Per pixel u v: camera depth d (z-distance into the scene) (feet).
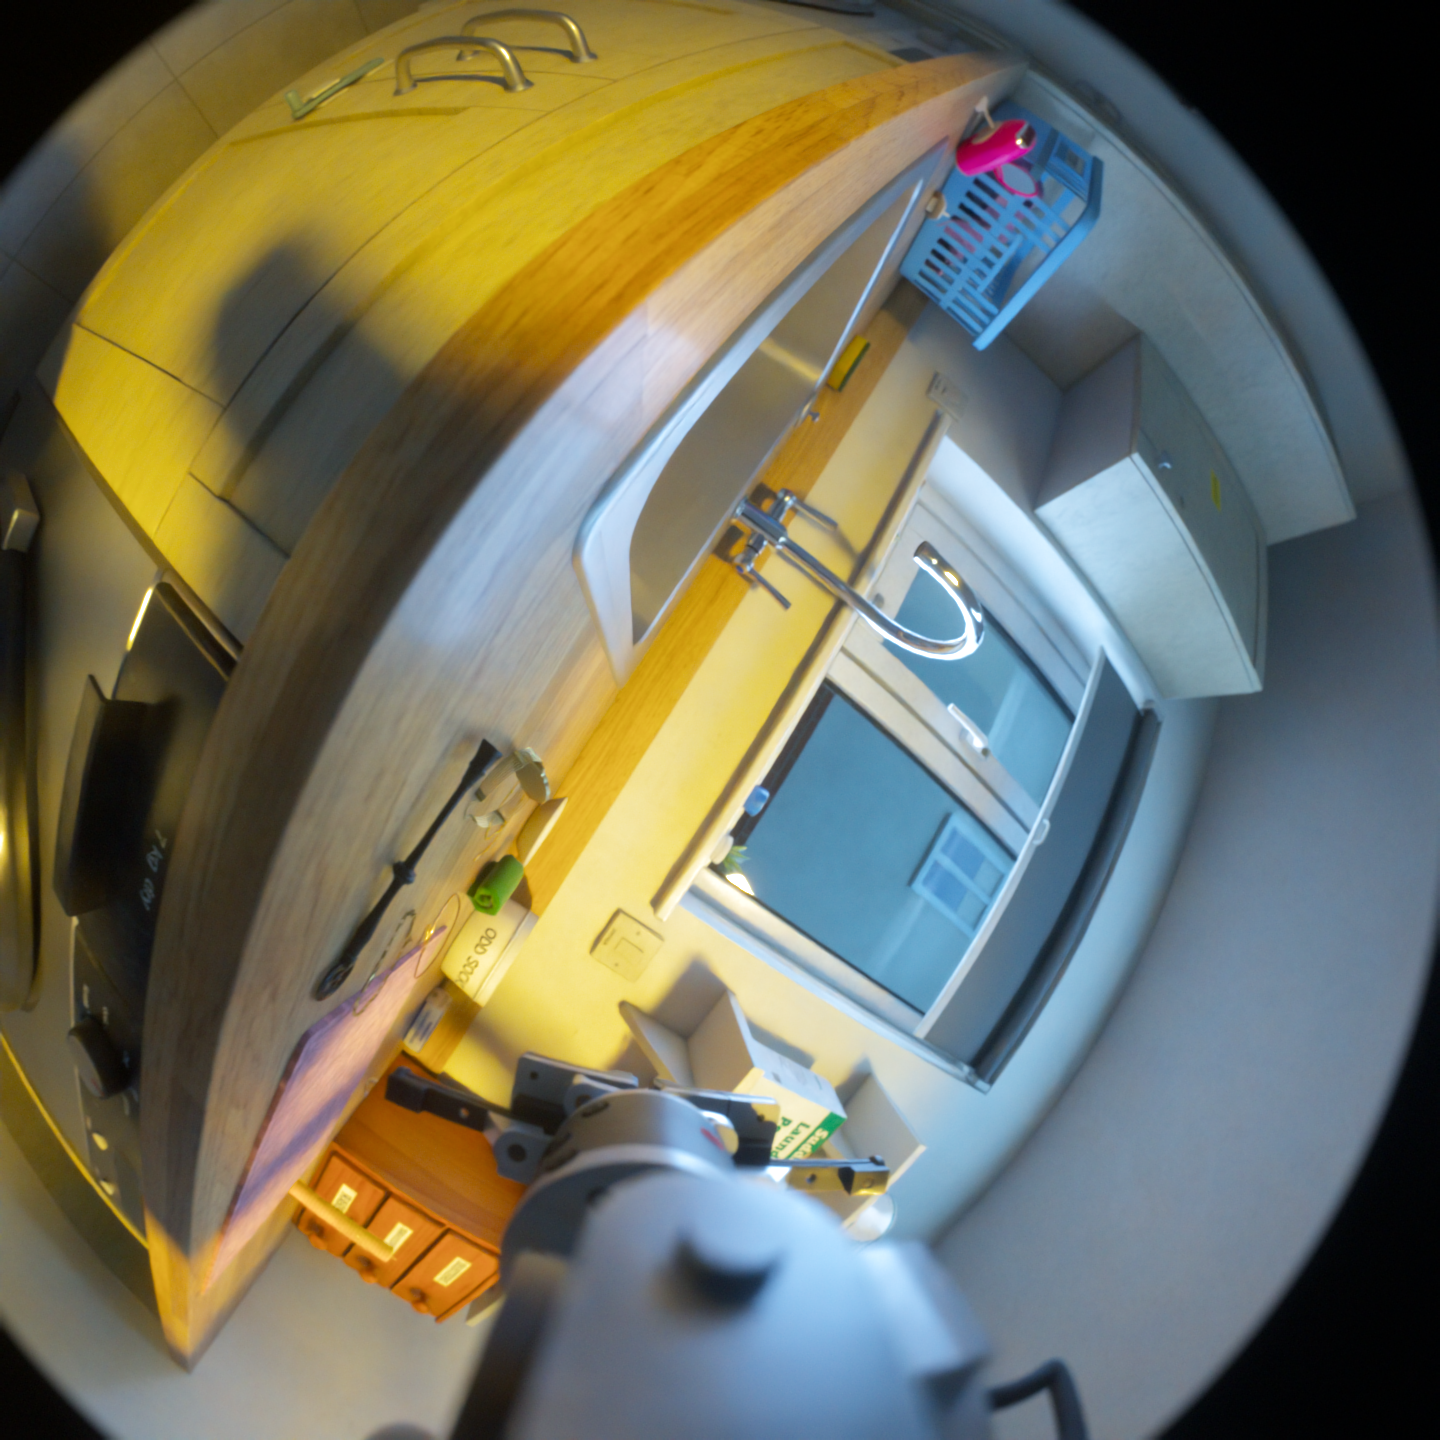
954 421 2.288
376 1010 0.983
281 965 0.416
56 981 0.496
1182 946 1.974
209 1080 0.332
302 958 0.465
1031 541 2.420
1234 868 1.711
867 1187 0.360
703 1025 2.326
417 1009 1.956
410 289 0.465
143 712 0.459
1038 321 1.909
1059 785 2.451
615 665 1.513
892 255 1.198
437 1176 1.682
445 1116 0.415
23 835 0.450
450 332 0.467
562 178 0.456
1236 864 1.702
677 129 0.449
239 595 0.451
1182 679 1.992
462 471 0.315
